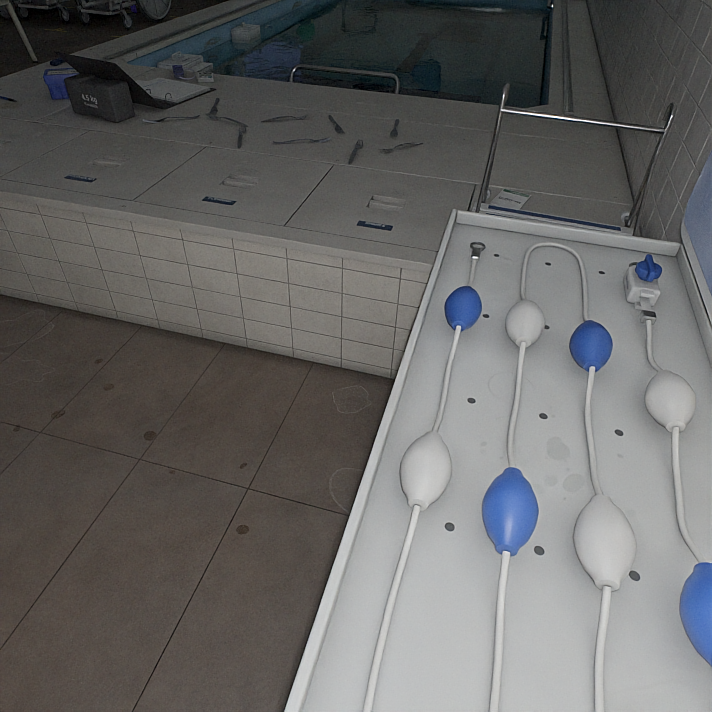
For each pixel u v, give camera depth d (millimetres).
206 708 958
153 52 2925
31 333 1722
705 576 526
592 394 782
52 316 1791
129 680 988
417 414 743
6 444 1387
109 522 1228
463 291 866
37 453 1368
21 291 1831
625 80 2114
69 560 1157
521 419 741
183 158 1756
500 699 485
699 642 495
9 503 1258
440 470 609
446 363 824
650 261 941
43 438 1404
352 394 1553
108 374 1590
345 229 1426
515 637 526
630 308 945
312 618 1079
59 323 1764
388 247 1358
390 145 1885
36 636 1041
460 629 530
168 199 1531
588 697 488
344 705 479
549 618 540
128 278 1645
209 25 3360
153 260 1568
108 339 1709
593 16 3701
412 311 1425
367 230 1424
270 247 1421
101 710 951
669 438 722
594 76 2651
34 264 1724
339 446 1409
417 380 794
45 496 1274
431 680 496
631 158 1749
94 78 1997
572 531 614
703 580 522
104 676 992
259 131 1957
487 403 763
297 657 1024
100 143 1836
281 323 1586
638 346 867
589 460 685
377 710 476
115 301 1729
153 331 1745
